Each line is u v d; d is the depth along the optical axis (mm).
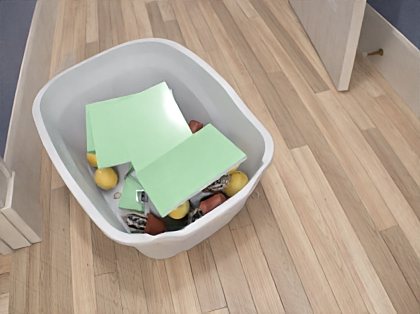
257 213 929
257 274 826
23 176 941
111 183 973
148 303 801
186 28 1515
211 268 845
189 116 1090
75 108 1033
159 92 977
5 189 811
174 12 1614
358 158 1012
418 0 965
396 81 1160
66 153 883
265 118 1139
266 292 797
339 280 798
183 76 1022
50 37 1519
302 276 814
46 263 879
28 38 1252
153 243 727
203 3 1647
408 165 982
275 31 1450
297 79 1248
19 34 1169
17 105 1023
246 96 1210
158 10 1640
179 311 785
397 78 1151
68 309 800
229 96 883
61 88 986
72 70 993
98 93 1069
